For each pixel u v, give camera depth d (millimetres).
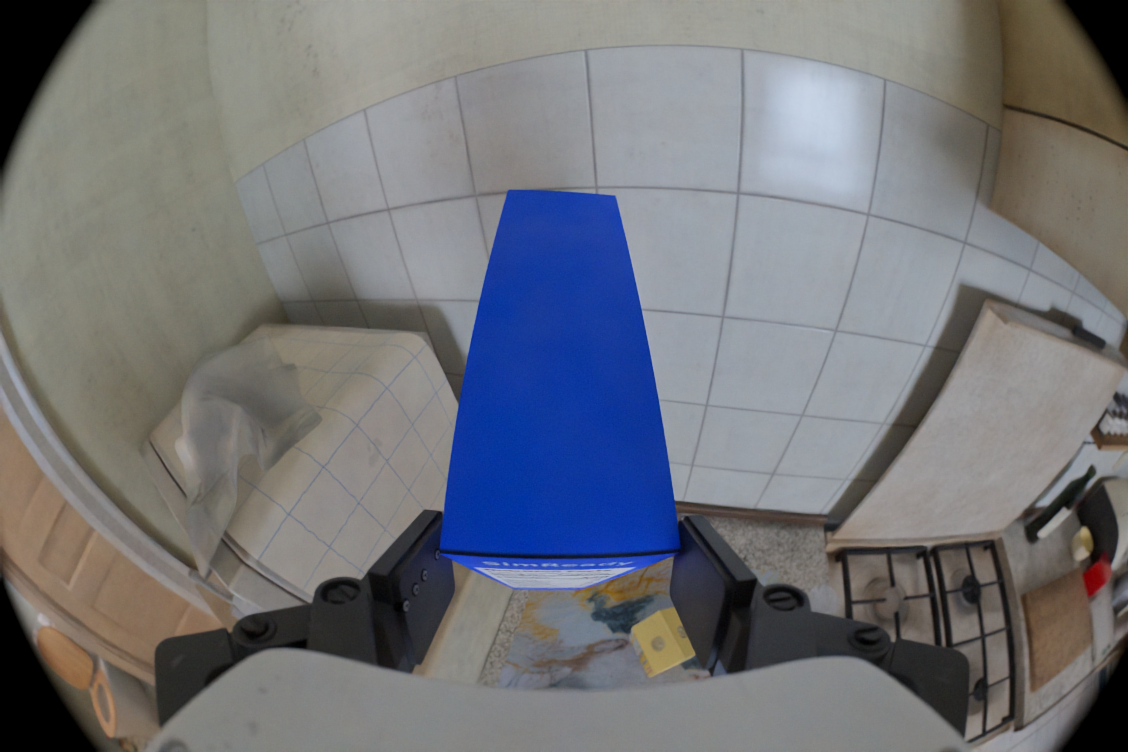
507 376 128
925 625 394
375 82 311
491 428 115
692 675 438
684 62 248
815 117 241
